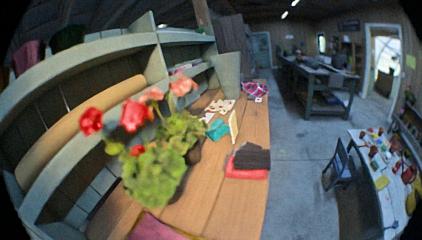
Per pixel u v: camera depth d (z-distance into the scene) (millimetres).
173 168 294
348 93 2340
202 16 1204
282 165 1329
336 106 1675
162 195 240
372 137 570
